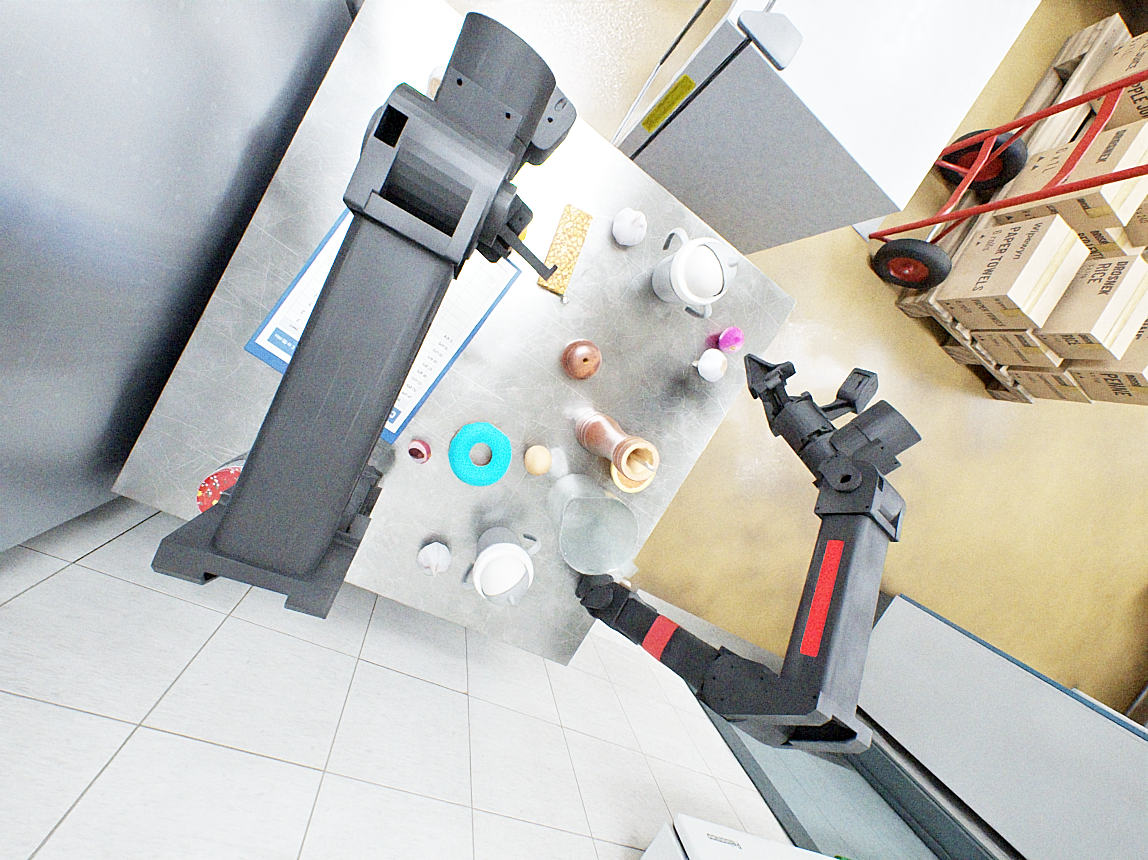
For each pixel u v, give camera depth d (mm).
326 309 219
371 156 207
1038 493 2313
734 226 1157
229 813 452
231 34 424
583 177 646
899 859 1310
